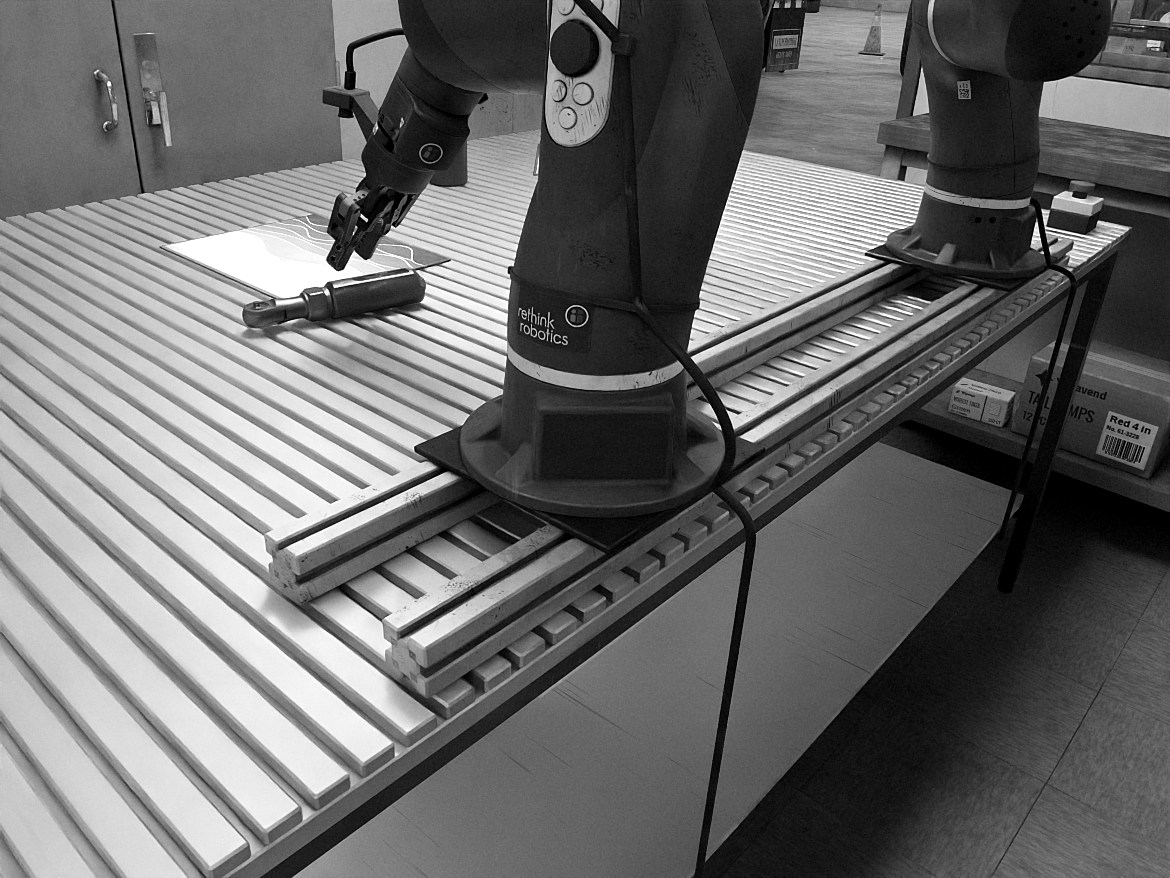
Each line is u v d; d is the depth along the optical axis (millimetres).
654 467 671
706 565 778
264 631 620
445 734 557
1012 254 1191
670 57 585
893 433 2686
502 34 666
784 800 1504
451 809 1191
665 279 622
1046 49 929
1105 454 2090
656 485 674
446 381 963
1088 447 2112
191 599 628
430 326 1087
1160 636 1902
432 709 563
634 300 611
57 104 1582
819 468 871
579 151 589
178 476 769
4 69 1503
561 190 603
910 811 1490
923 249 1245
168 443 818
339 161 1869
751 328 1026
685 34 590
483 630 571
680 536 725
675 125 592
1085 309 1722
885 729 1650
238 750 513
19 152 1564
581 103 577
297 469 786
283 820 474
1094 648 1863
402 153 902
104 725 524
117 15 1604
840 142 6897
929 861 1406
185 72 1728
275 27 1829
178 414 868
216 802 495
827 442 867
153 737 533
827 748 1607
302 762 507
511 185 1731
